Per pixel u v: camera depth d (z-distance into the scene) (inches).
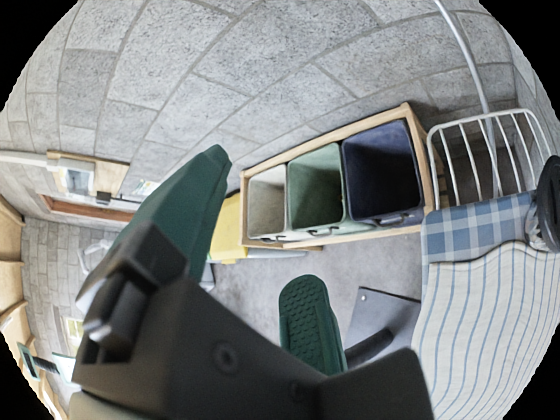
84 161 34.82
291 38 17.46
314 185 43.85
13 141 16.64
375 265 50.10
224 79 23.10
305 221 40.85
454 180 12.49
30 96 11.25
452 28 8.25
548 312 3.97
